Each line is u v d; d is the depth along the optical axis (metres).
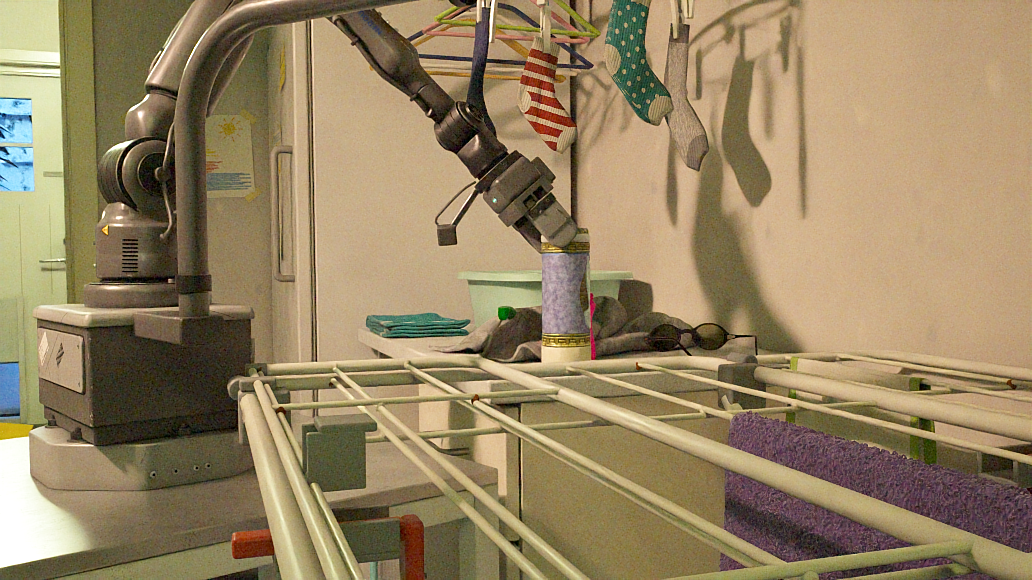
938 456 1.065
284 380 0.889
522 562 0.357
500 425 0.657
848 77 1.194
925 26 1.069
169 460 0.908
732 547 0.347
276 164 1.836
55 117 5.125
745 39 1.410
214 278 2.357
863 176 1.171
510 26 1.537
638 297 1.764
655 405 1.114
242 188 2.369
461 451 1.183
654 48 1.682
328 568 0.311
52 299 5.154
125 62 2.269
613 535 1.102
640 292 1.755
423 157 1.896
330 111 1.830
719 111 1.482
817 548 0.566
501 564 1.074
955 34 1.028
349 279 1.855
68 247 2.242
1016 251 0.958
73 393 0.916
